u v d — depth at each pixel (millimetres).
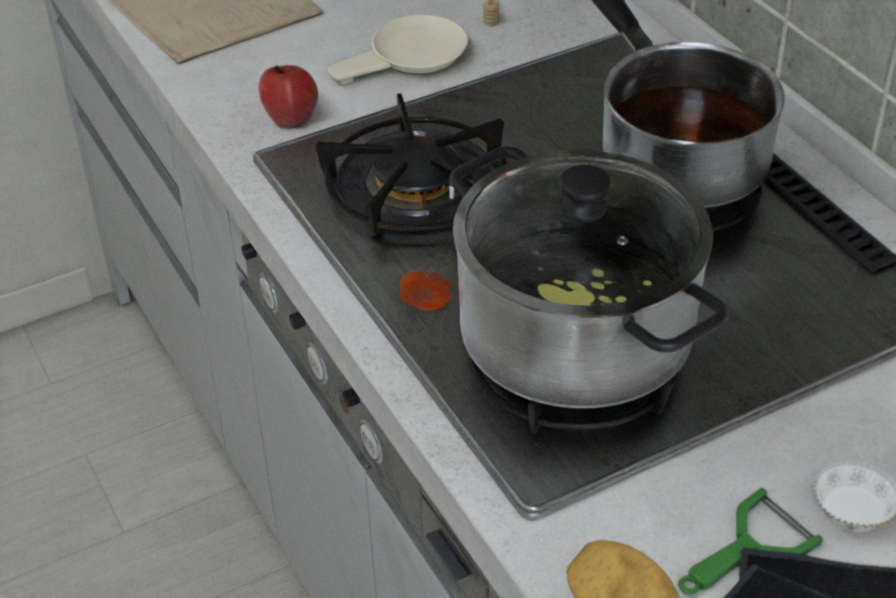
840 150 1580
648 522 1241
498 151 1363
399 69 1733
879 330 1395
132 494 2393
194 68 1761
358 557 1738
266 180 1597
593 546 1161
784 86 1640
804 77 1612
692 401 1332
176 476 2419
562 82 1710
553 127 1645
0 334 2678
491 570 1242
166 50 1787
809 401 1340
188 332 2214
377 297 1443
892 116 1504
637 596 1123
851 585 1186
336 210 1544
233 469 2428
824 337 1389
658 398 1306
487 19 1813
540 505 1244
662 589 1130
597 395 1251
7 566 2290
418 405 1346
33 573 2279
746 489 1265
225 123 1677
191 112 1694
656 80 1555
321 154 1566
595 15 1831
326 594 1975
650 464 1280
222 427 2233
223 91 1724
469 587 1366
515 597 1210
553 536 1232
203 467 2433
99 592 2250
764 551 1202
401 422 1331
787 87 1638
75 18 2155
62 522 2353
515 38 1796
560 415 1320
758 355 1373
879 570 1197
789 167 1574
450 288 1451
